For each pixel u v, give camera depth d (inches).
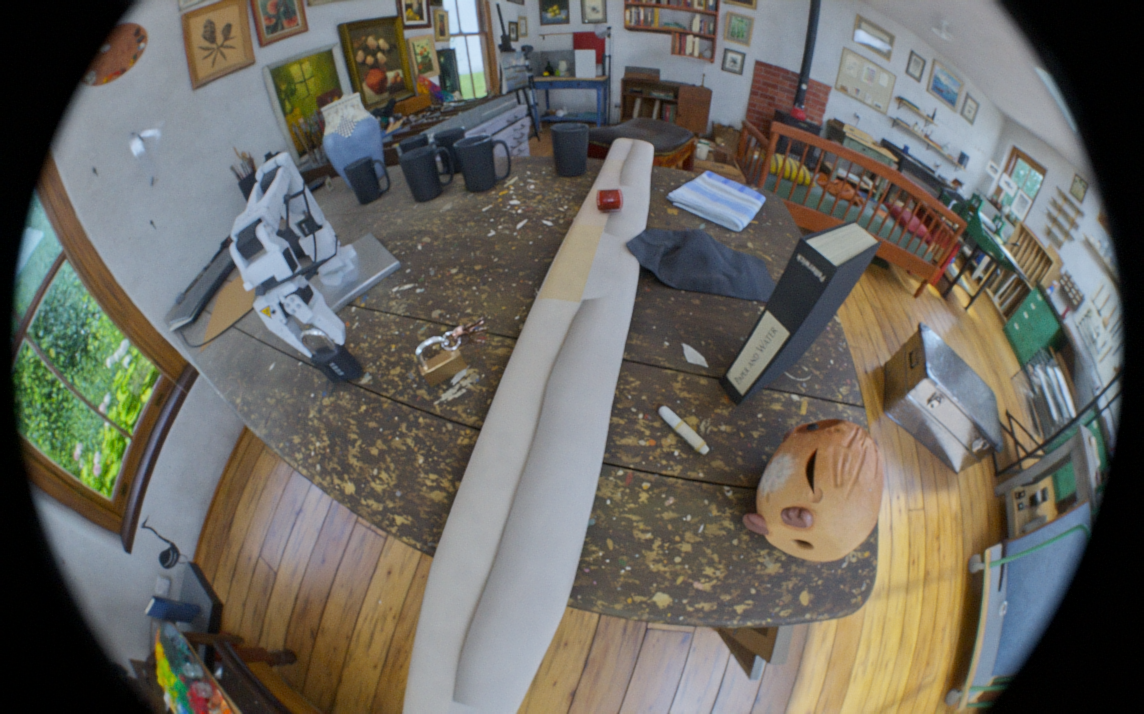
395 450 11.65
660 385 13.18
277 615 22.20
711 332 14.84
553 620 6.98
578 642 25.96
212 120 19.51
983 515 18.36
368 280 17.88
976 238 38.59
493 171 25.04
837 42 60.73
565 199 23.72
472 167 23.52
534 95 117.23
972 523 19.16
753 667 11.11
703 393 12.82
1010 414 26.13
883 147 86.69
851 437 6.68
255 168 31.18
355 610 26.23
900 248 51.50
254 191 9.07
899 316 54.21
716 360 13.81
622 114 127.64
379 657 22.42
